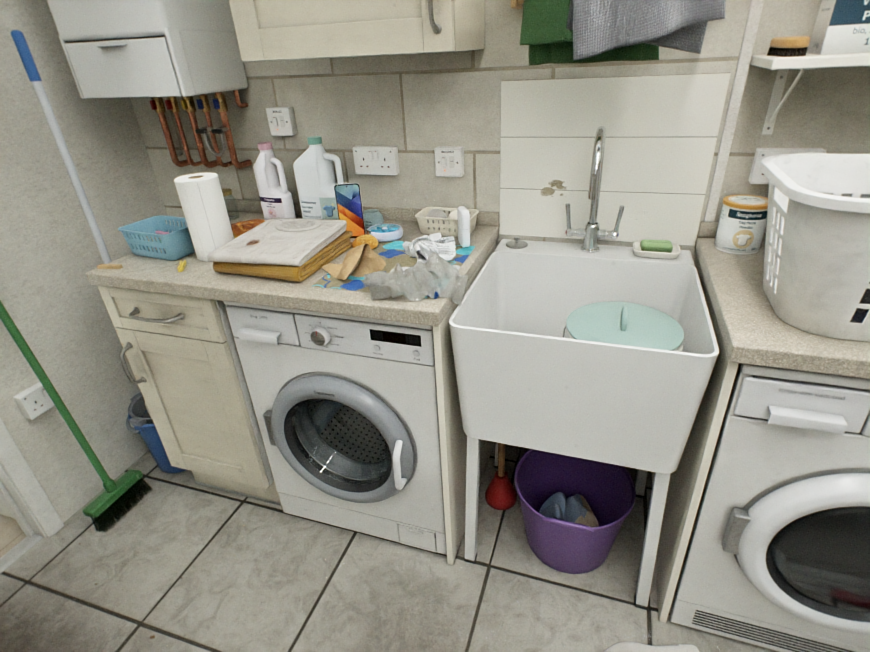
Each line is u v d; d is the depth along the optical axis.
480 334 1.116
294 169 1.627
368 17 1.176
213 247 1.430
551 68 1.366
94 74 1.488
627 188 1.442
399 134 1.584
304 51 1.253
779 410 0.966
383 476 1.449
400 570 1.556
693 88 1.281
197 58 1.454
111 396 1.901
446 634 1.380
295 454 1.513
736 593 1.240
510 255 1.521
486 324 1.472
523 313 1.588
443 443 1.325
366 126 1.606
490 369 1.159
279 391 1.459
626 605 1.428
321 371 1.363
